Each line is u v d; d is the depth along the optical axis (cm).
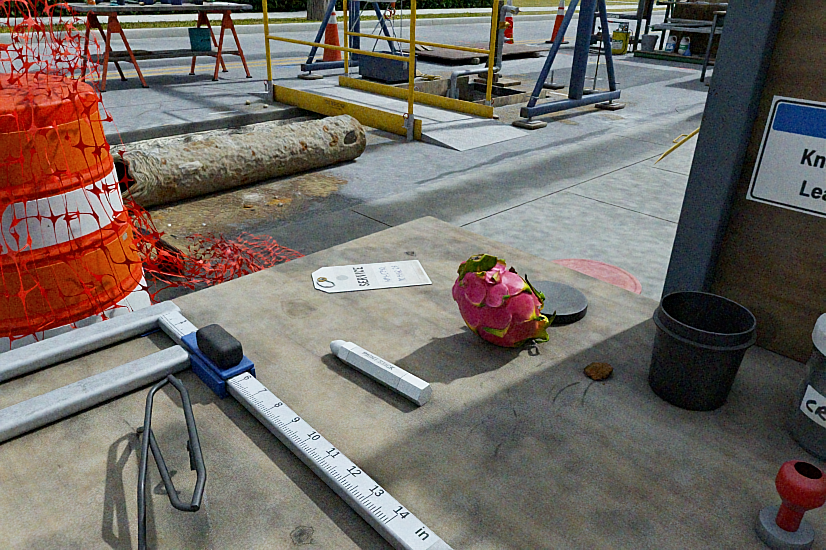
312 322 67.3
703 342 52.1
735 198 62.9
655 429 53.0
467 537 42.3
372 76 749.9
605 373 59.1
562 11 1220.7
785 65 56.5
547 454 49.9
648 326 68.8
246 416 52.9
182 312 68.3
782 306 62.7
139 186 323.2
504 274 60.3
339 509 44.1
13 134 133.7
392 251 84.9
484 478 47.3
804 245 59.7
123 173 341.4
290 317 68.1
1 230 129.6
